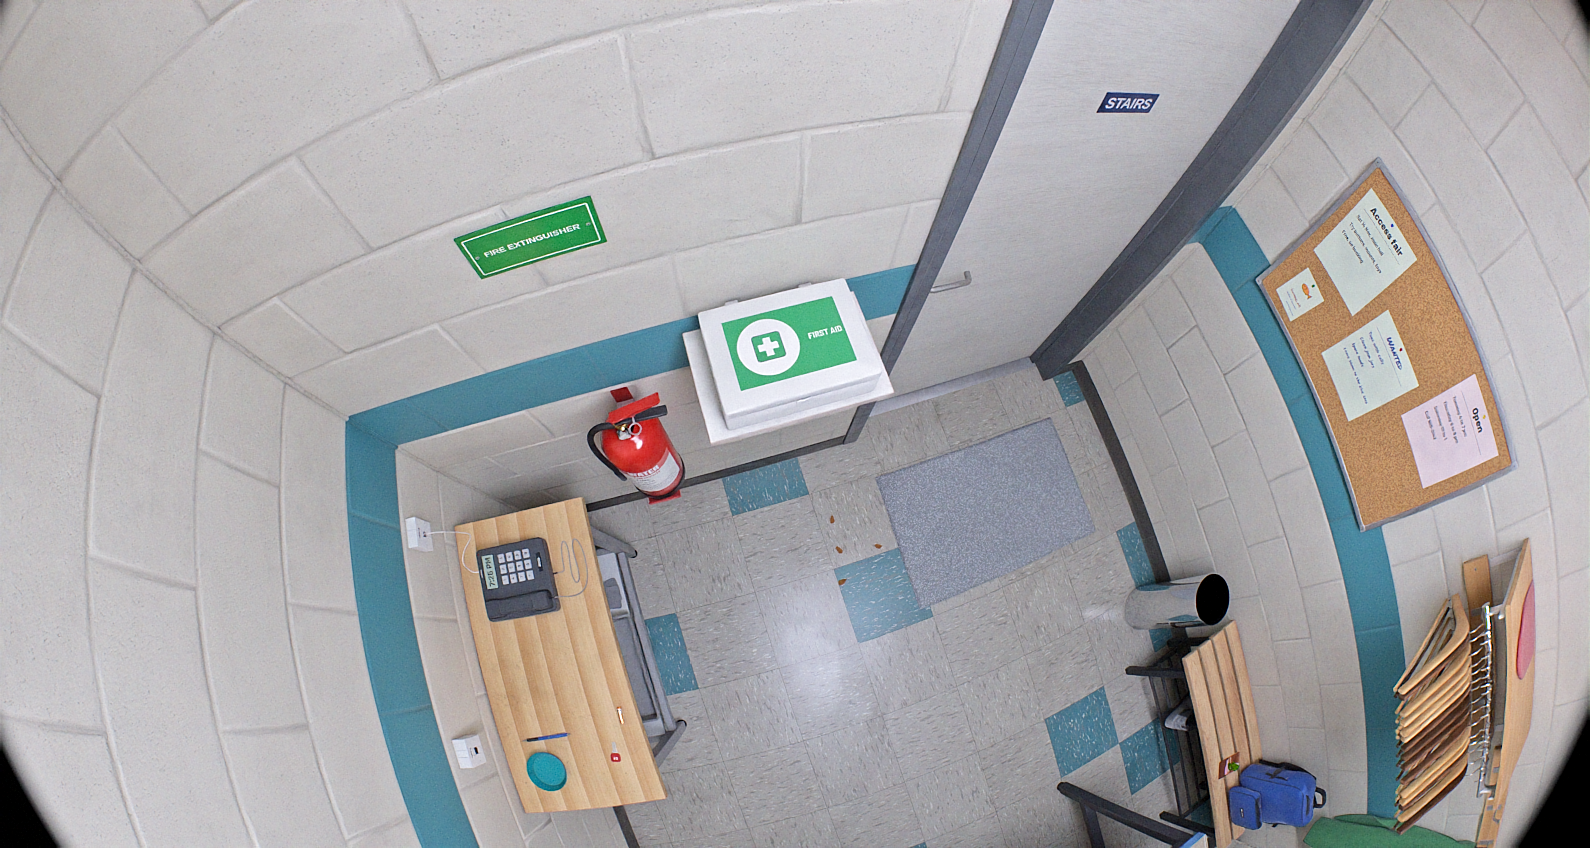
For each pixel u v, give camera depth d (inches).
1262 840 42.07
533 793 39.27
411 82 16.59
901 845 60.37
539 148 22.53
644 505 81.69
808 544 80.30
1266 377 50.84
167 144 11.13
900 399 90.21
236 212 16.45
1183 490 69.55
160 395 15.60
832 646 74.07
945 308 64.25
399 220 22.51
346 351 29.17
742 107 24.45
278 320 23.75
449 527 49.41
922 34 22.75
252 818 10.78
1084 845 58.02
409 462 45.00
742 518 81.57
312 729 19.50
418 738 29.74
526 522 51.01
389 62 15.28
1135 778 62.72
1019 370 93.28
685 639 73.69
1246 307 52.12
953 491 83.97
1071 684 70.96
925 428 88.38
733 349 36.75
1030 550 80.12
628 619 66.62
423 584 40.56
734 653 73.18
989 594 77.47
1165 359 69.39
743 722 68.84
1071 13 27.59
